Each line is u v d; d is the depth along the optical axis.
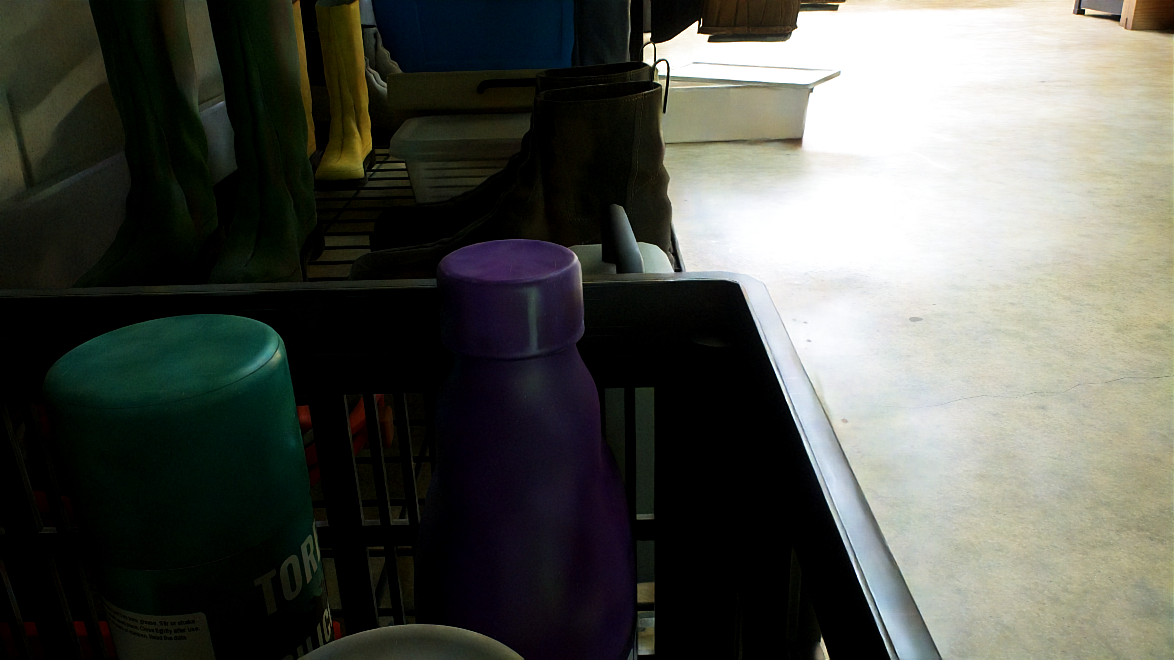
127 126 0.888
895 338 1.053
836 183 1.657
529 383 0.238
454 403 0.243
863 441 0.851
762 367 0.278
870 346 1.036
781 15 1.362
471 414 0.239
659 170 0.798
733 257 1.317
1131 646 0.608
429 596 0.236
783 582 0.254
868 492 0.777
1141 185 1.591
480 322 0.230
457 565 0.231
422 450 0.632
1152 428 0.858
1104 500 0.757
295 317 0.335
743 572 0.328
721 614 0.367
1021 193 1.567
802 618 0.250
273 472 0.270
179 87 0.906
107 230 1.084
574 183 0.787
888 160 1.798
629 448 0.356
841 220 1.459
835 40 3.476
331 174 1.217
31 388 0.347
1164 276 1.203
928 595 0.658
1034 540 0.712
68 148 1.008
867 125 2.094
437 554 0.237
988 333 1.058
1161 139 1.892
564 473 0.236
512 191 0.807
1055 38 3.351
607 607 0.235
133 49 0.865
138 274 0.841
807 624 0.251
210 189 0.982
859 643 0.178
